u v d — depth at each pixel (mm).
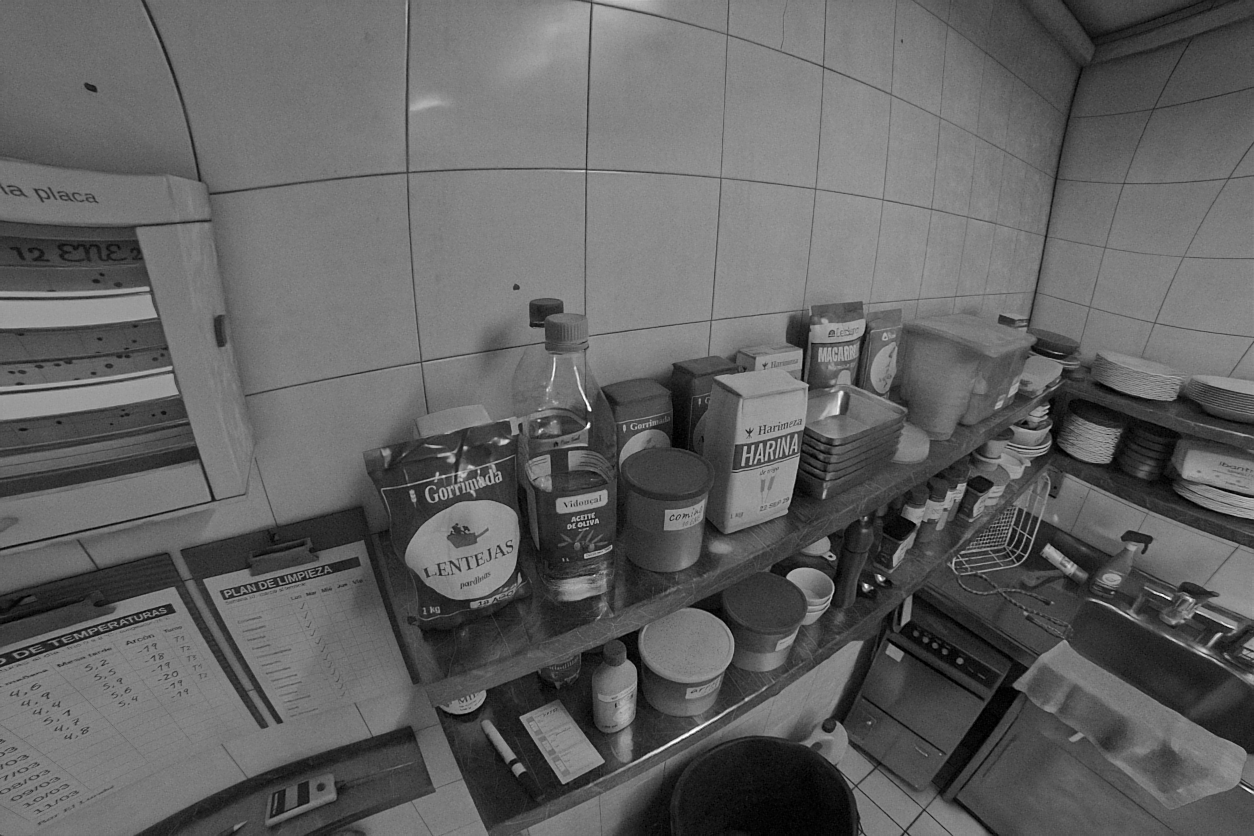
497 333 583
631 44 529
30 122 296
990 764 1355
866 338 991
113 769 472
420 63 423
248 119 358
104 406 319
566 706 655
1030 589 1455
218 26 324
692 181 647
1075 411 1334
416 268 505
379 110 422
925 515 983
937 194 973
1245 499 1014
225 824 540
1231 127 1042
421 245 499
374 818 743
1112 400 1156
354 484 547
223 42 328
